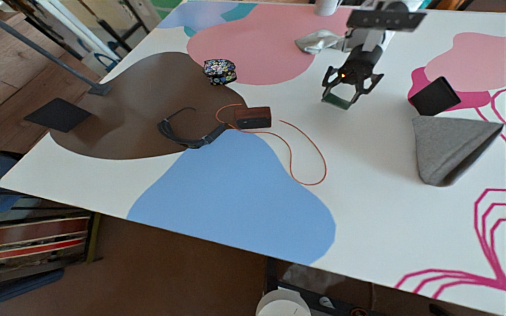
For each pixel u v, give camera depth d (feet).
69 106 1.539
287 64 1.913
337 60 1.900
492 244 1.069
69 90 3.129
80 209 3.967
